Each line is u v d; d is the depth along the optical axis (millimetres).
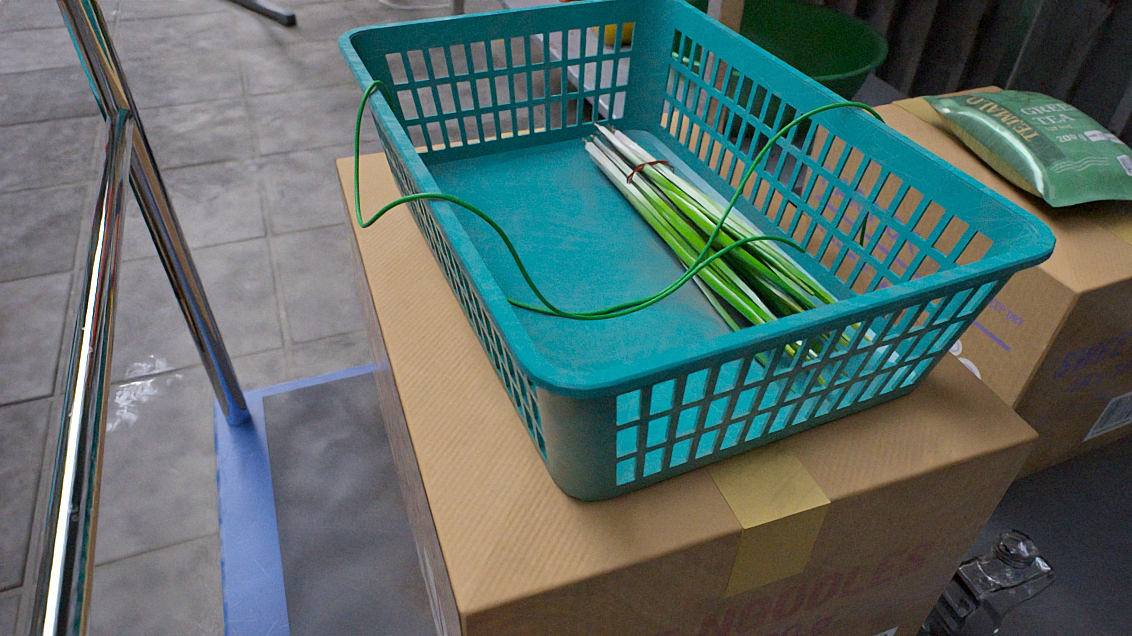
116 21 2100
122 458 957
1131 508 728
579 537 360
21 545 860
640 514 371
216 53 1942
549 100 625
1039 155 640
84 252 1283
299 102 1737
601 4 604
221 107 1706
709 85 583
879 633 524
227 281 1232
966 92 836
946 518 441
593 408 303
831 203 796
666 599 384
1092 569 677
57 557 282
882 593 480
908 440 411
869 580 459
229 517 698
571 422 313
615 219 565
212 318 703
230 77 1833
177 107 1700
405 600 638
